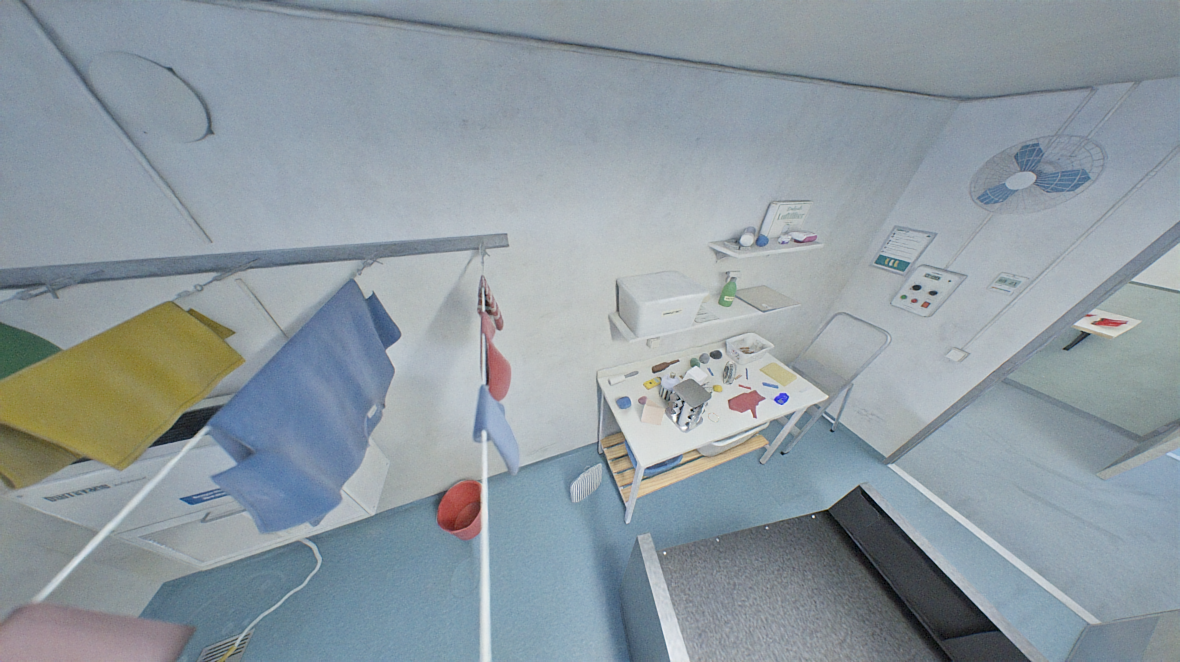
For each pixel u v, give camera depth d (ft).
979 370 5.193
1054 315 4.384
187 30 1.942
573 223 3.677
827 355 7.706
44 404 1.356
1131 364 7.413
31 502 2.393
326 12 2.062
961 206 5.076
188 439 2.741
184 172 2.290
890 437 6.656
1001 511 5.971
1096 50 2.593
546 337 4.593
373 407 2.267
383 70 2.358
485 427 1.123
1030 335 4.618
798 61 3.052
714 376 5.599
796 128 4.049
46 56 1.819
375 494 4.202
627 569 3.762
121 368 1.645
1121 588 4.927
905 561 3.323
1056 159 4.151
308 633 4.318
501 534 5.469
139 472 2.570
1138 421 7.449
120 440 1.557
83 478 2.431
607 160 3.386
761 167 4.211
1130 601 4.783
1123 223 3.790
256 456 1.247
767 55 2.885
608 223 3.850
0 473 1.223
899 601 3.243
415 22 2.275
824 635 3.003
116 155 2.128
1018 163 4.187
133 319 1.753
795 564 3.520
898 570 3.402
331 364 1.853
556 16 2.130
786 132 4.028
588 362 5.290
